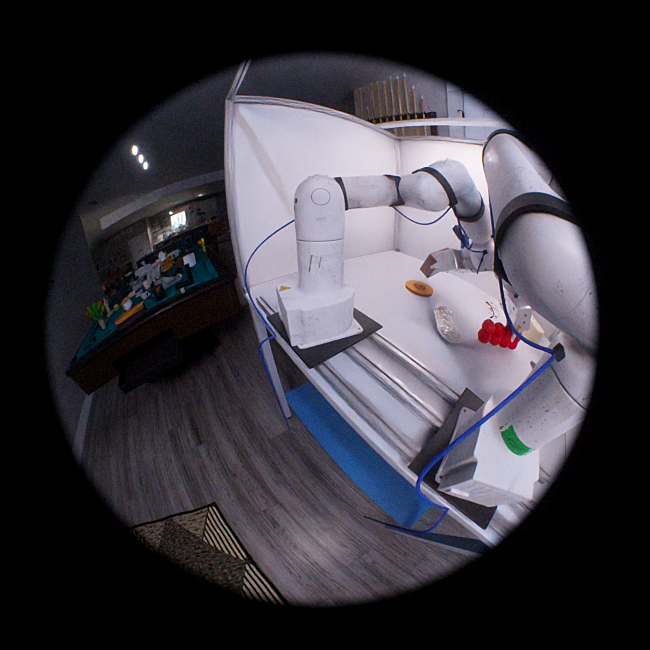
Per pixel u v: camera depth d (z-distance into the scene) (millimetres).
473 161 327
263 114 262
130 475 495
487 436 115
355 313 423
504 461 83
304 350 339
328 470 843
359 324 392
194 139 951
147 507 377
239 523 522
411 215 759
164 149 819
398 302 510
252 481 763
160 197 2275
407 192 251
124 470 498
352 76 372
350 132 433
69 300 715
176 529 347
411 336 398
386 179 295
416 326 425
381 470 647
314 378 323
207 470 762
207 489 656
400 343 382
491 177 70
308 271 302
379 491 564
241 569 267
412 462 174
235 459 862
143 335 686
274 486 753
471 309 486
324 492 734
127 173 776
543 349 64
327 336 349
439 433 198
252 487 732
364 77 367
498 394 150
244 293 577
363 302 510
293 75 364
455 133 387
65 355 568
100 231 1942
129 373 691
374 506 635
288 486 760
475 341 371
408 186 238
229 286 932
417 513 429
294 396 994
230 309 1002
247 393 1256
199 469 753
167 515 401
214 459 835
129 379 662
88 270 1142
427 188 208
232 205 414
